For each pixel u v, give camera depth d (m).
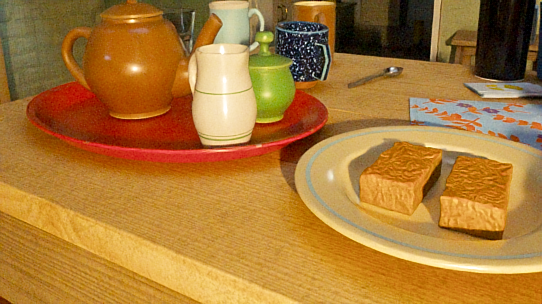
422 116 0.600
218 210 0.392
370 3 5.874
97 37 0.576
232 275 0.313
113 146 0.467
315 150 0.439
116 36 0.566
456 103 0.649
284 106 0.571
